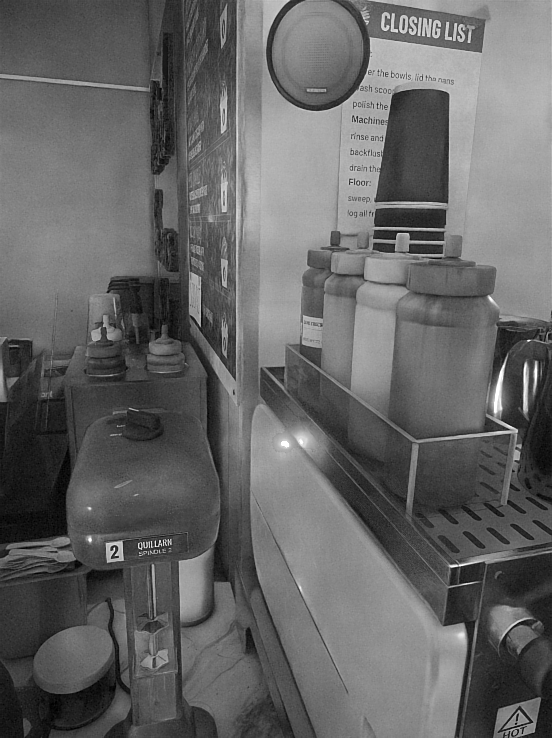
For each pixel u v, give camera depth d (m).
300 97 0.591
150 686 0.596
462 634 0.312
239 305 0.748
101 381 0.913
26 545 0.767
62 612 0.761
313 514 0.501
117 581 0.979
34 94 2.322
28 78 2.290
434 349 0.346
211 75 0.853
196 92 1.024
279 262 0.733
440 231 0.607
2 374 1.742
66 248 2.518
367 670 0.397
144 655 0.517
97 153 2.451
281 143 0.692
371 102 0.711
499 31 0.737
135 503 0.400
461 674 0.316
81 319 2.620
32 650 0.766
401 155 0.587
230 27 0.696
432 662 0.309
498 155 0.786
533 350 0.435
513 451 0.369
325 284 0.500
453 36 0.720
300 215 0.724
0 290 2.484
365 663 0.400
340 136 0.712
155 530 0.410
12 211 2.414
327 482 0.476
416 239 0.600
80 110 2.387
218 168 0.834
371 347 0.424
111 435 0.470
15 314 2.529
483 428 0.373
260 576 0.739
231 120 0.720
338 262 0.484
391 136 0.597
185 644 0.804
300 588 0.555
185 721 0.626
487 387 0.362
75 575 0.748
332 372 0.503
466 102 0.749
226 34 0.723
